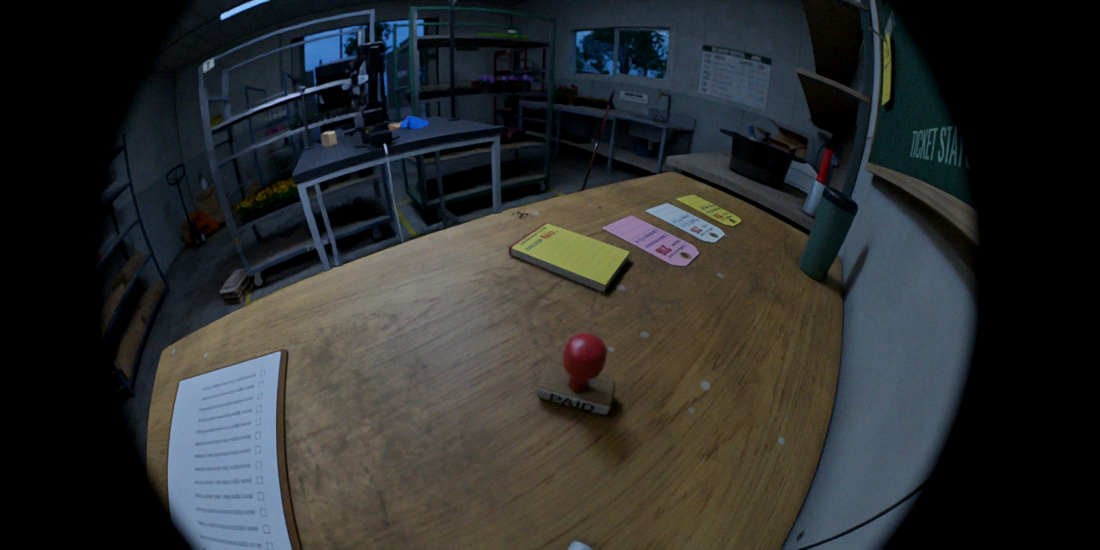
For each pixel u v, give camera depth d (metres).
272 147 2.497
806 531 0.083
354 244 2.099
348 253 1.990
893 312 0.137
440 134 1.108
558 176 3.482
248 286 1.526
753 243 0.474
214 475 0.091
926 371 0.051
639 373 0.252
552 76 2.292
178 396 0.127
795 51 1.617
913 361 0.073
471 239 0.438
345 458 0.164
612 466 0.181
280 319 0.273
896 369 0.096
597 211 0.536
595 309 0.322
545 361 0.263
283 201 1.498
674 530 0.132
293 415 0.181
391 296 0.326
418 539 0.126
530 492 0.165
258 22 1.701
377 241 2.139
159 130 1.081
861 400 0.134
